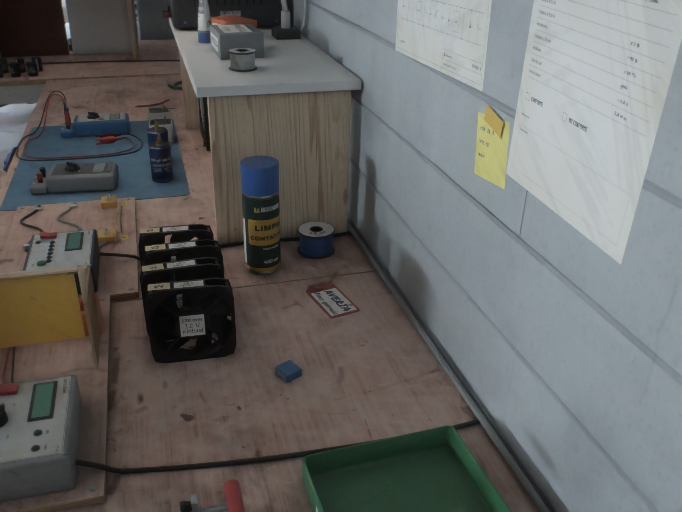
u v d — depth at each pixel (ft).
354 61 4.142
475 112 2.689
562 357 2.274
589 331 2.110
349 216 4.640
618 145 1.876
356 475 2.559
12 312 2.955
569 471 2.307
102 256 4.026
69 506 2.391
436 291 3.288
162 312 3.497
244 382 3.061
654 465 1.880
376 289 3.830
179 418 2.837
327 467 2.560
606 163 1.934
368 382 3.081
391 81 3.563
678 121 1.662
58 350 3.178
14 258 3.978
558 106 2.131
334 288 3.821
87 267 2.968
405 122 3.433
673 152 1.689
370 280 3.920
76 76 8.273
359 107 4.156
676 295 1.731
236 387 3.028
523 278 2.467
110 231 4.226
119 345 3.291
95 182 4.957
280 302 3.682
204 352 3.232
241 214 4.209
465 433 2.795
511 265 2.542
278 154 4.097
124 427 2.780
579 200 2.078
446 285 3.163
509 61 2.401
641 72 1.756
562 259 2.214
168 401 2.932
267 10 5.499
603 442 2.100
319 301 3.692
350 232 4.443
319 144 4.141
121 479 2.528
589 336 2.113
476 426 2.834
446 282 3.159
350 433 2.781
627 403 1.967
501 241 2.597
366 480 2.538
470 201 2.821
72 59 9.152
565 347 2.250
